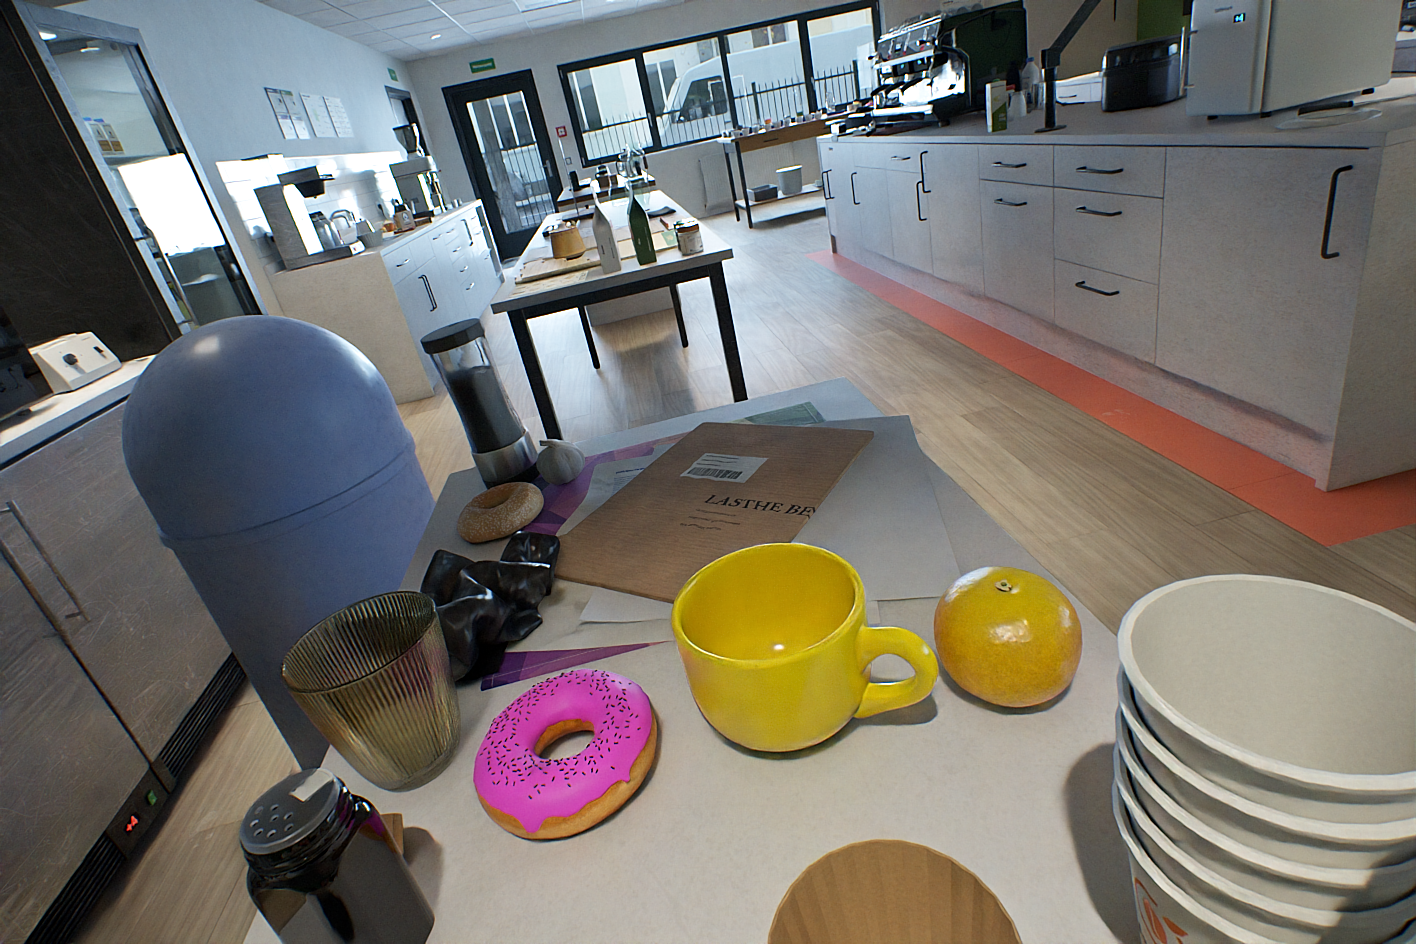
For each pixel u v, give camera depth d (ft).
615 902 1.132
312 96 18.010
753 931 1.051
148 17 11.814
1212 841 0.639
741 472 2.315
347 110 20.440
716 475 2.331
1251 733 0.815
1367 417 6.155
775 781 1.273
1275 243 6.317
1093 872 1.030
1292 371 6.459
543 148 31.358
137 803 5.467
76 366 6.506
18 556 4.959
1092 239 8.754
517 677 1.652
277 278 13.652
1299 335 6.303
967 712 1.324
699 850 1.183
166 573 6.292
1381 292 5.706
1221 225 6.835
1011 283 10.867
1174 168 7.230
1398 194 5.404
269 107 15.489
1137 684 0.670
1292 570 5.634
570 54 29.419
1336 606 0.722
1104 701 1.287
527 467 2.595
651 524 2.129
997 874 1.054
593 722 1.383
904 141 13.372
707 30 29.827
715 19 29.719
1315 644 0.746
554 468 2.468
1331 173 5.681
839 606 1.427
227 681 6.790
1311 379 6.292
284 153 15.679
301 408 4.097
